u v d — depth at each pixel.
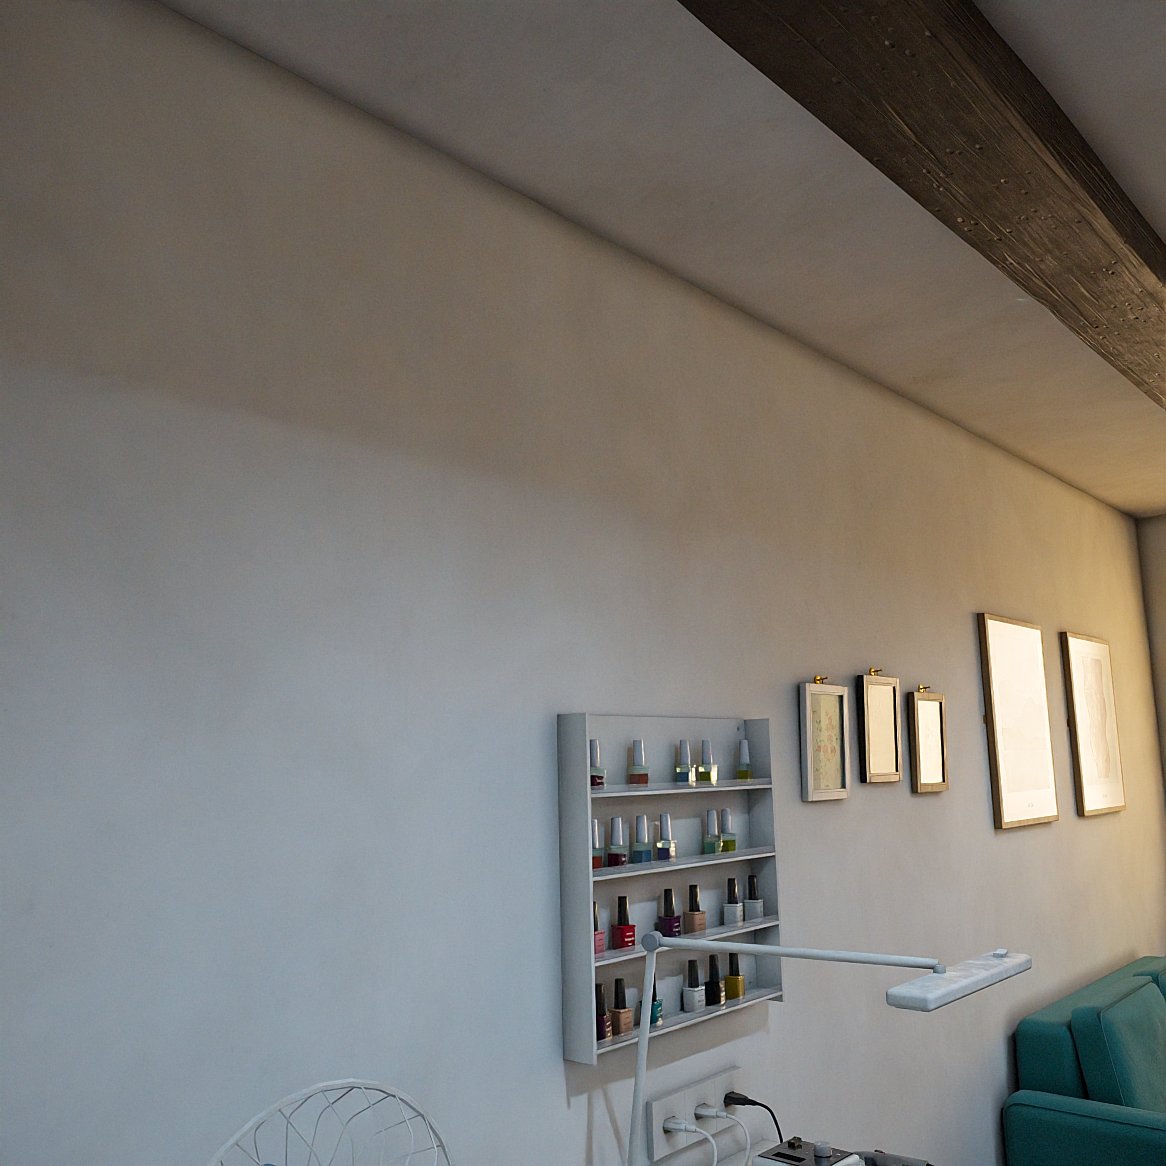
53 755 1.142
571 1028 1.638
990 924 2.881
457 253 1.691
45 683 1.146
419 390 1.596
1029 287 1.997
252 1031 1.271
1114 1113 2.599
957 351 2.576
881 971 2.409
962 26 1.333
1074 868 3.416
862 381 2.715
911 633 2.744
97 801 1.171
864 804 2.448
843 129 1.475
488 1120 1.519
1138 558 4.442
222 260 1.373
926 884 2.629
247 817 1.301
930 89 1.390
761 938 2.038
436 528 1.586
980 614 3.073
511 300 1.772
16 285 1.175
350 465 1.483
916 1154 2.423
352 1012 1.376
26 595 1.142
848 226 1.959
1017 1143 2.711
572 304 1.889
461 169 1.722
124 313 1.265
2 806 1.099
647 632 1.931
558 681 1.741
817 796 2.267
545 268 1.847
